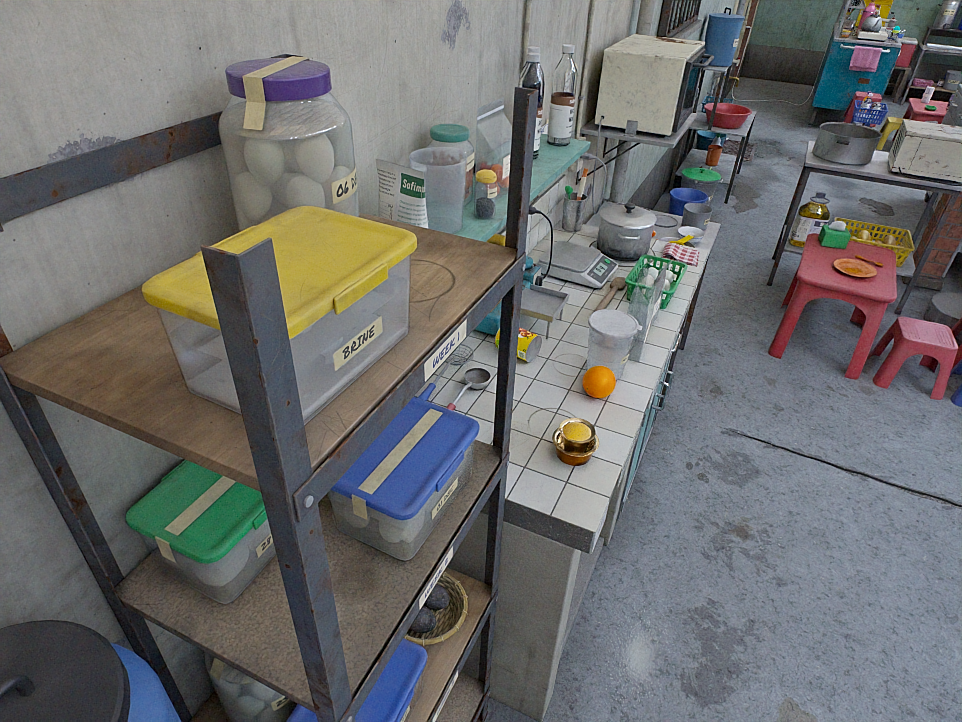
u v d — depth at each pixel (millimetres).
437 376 1584
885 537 2279
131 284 794
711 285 3792
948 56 7762
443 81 1365
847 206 4929
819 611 2025
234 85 739
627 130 2356
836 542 2253
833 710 1772
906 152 3187
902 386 3030
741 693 1802
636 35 2534
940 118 5768
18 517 741
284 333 458
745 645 1922
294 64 784
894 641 1950
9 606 762
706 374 3053
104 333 706
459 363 1627
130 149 734
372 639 844
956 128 3216
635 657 1878
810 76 8472
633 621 1974
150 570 918
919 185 3224
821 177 5467
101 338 698
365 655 826
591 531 1232
